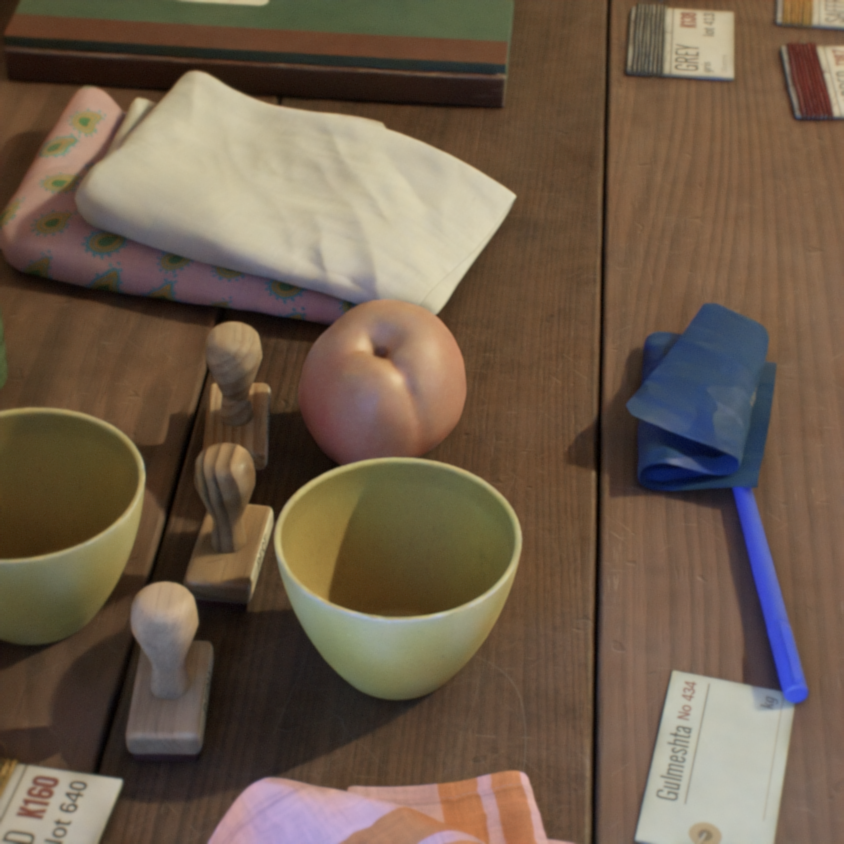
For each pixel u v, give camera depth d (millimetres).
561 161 1200
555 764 830
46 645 879
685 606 904
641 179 1186
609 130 1230
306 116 1165
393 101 1251
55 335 1056
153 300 1082
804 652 883
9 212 1096
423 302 1054
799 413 1015
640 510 954
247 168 1125
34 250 1083
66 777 814
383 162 1140
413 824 762
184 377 1030
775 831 805
